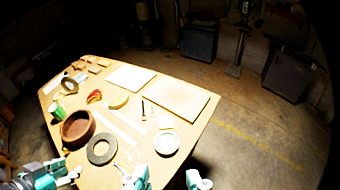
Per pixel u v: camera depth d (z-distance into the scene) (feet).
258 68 6.127
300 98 4.211
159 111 1.899
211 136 4.343
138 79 2.442
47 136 5.647
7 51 8.050
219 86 6.025
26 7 15.456
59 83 3.231
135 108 2.020
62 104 2.486
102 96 2.378
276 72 4.143
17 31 8.000
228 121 4.593
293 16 2.210
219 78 6.458
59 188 3.716
